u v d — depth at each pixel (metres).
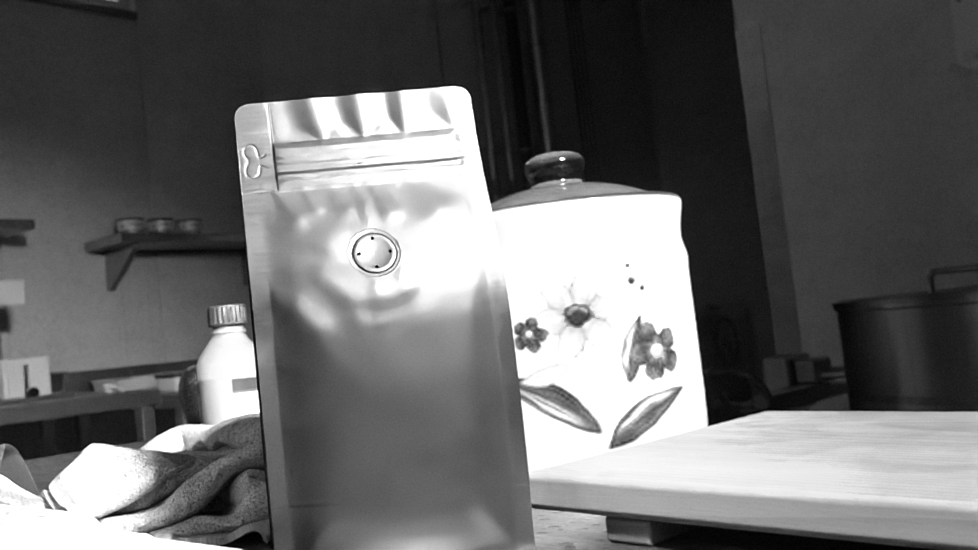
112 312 3.271
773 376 2.019
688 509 0.389
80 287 3.202
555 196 0.584
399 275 0.399
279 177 0.419
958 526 0.315
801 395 1.923
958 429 0.465
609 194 0.565
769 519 0.364
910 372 1.673
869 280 2.278
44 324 3.101
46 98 3.198
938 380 1.630
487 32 4.896
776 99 2.429
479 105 4.781
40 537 0.420
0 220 2.781
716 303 5.685
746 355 5.382
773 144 2.436
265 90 3.848
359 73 4.226
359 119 0.426
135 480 0.526
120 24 3.426
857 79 2.286
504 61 4.966
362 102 0.428
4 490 0.552
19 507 0.514
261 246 0.407
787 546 0.389
